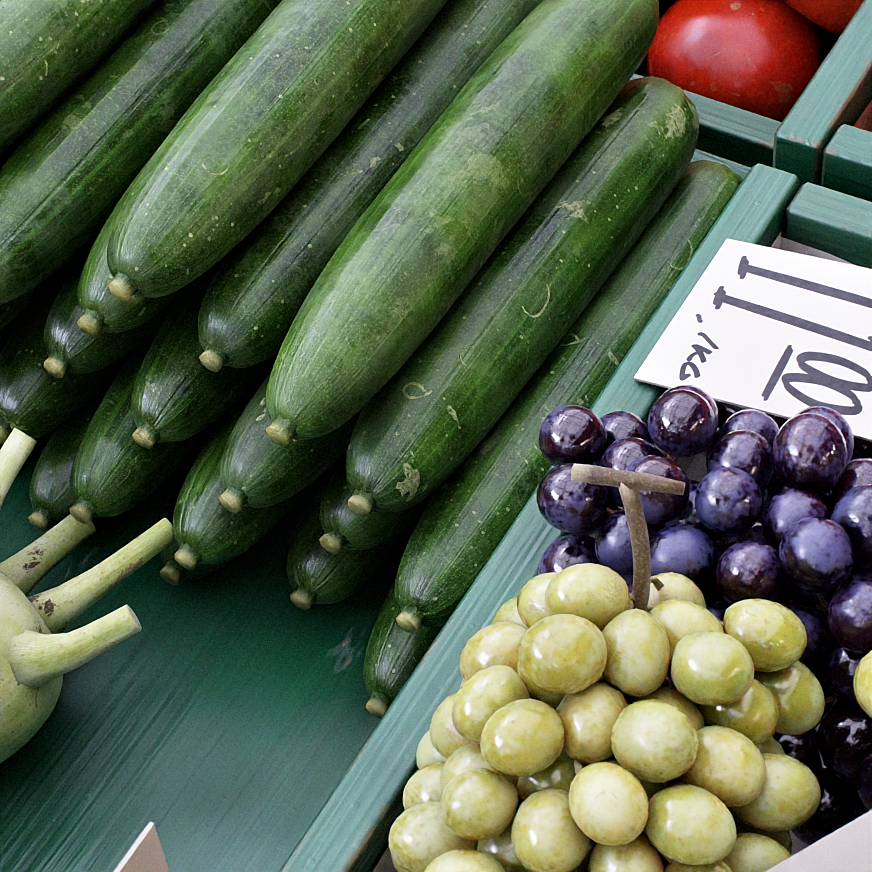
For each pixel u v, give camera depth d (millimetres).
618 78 808
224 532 788
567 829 544
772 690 582
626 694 578
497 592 655
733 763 549
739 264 731
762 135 929
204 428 796
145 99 809
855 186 775
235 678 823
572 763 565
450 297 750
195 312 793
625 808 532
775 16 960
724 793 550
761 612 575
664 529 620
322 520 789
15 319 867
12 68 779
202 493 791
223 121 744
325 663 826
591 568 574
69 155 789
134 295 763
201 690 821
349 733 806
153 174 736
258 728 809
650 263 821
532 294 774
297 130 754
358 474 740
